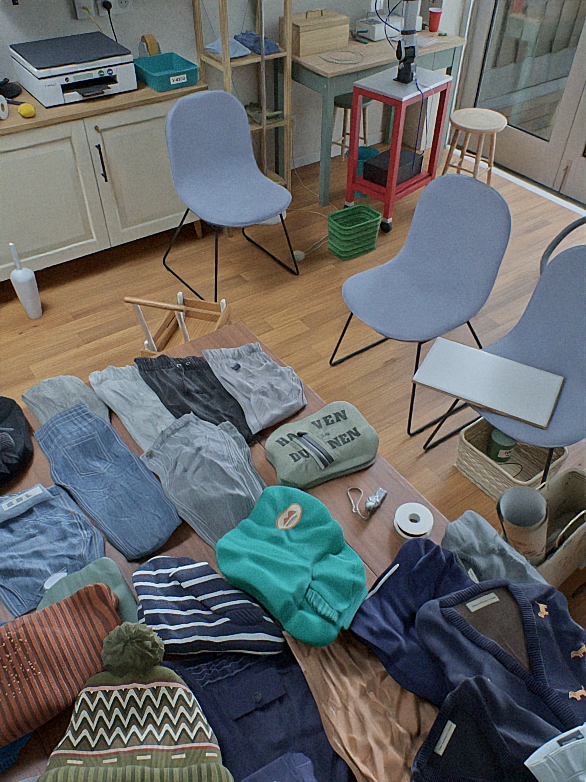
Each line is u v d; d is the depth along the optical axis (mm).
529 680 1030
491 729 917
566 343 2089
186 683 1037
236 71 3577
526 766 911
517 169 4116
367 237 3370
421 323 2254
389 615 1100
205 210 2821
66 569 1180
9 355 2803
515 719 943
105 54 2751
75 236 3030
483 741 927
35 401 1490
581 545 1857
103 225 3080
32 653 989
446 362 2080
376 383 2702
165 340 2756
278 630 1055
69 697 992
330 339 2912
